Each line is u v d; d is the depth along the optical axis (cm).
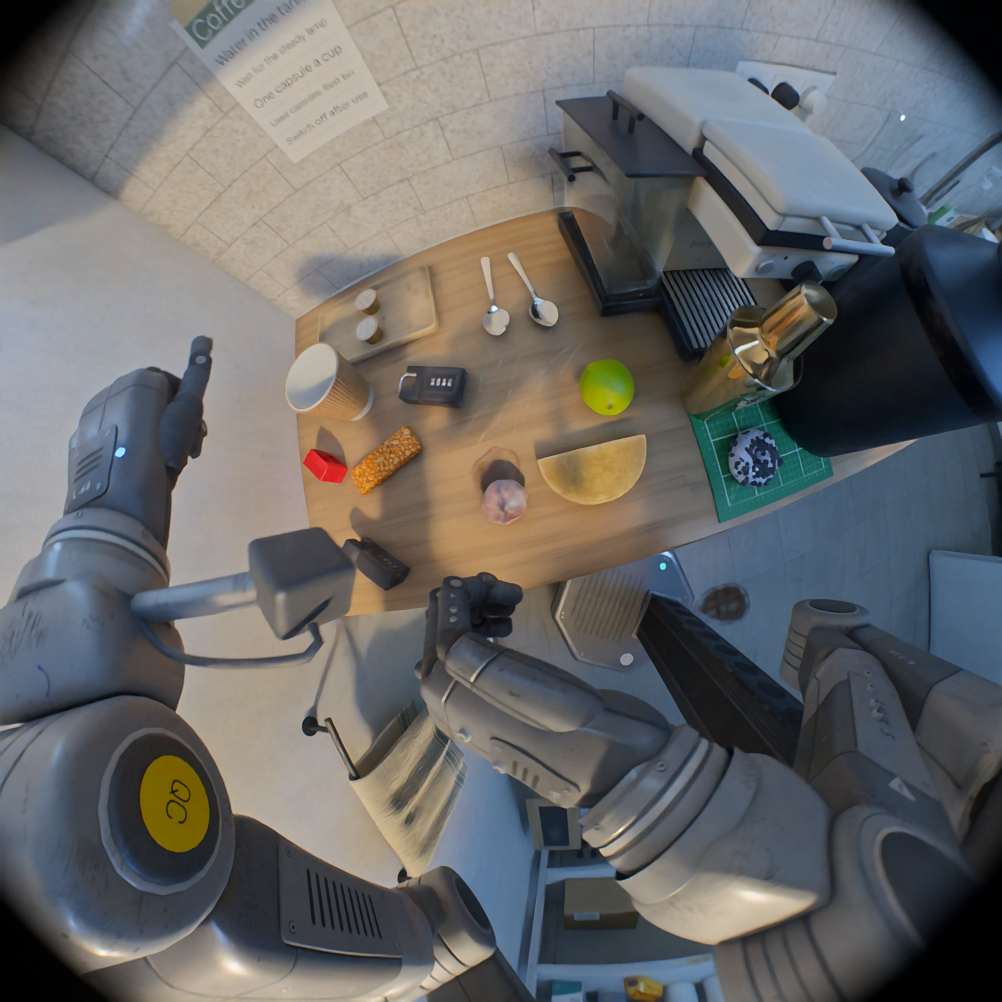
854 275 19.1
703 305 30.8
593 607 95.4
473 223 42.9
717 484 33.1
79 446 6.4
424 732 45.7
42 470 9.4
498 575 38.8
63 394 11.3
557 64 15.7
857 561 85.7
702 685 44.0
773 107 8.7
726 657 43.9
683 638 59.6
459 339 42.7
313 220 32.5
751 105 9.3
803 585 94.7
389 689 51.1
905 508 76.4
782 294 31.4
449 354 42.8
